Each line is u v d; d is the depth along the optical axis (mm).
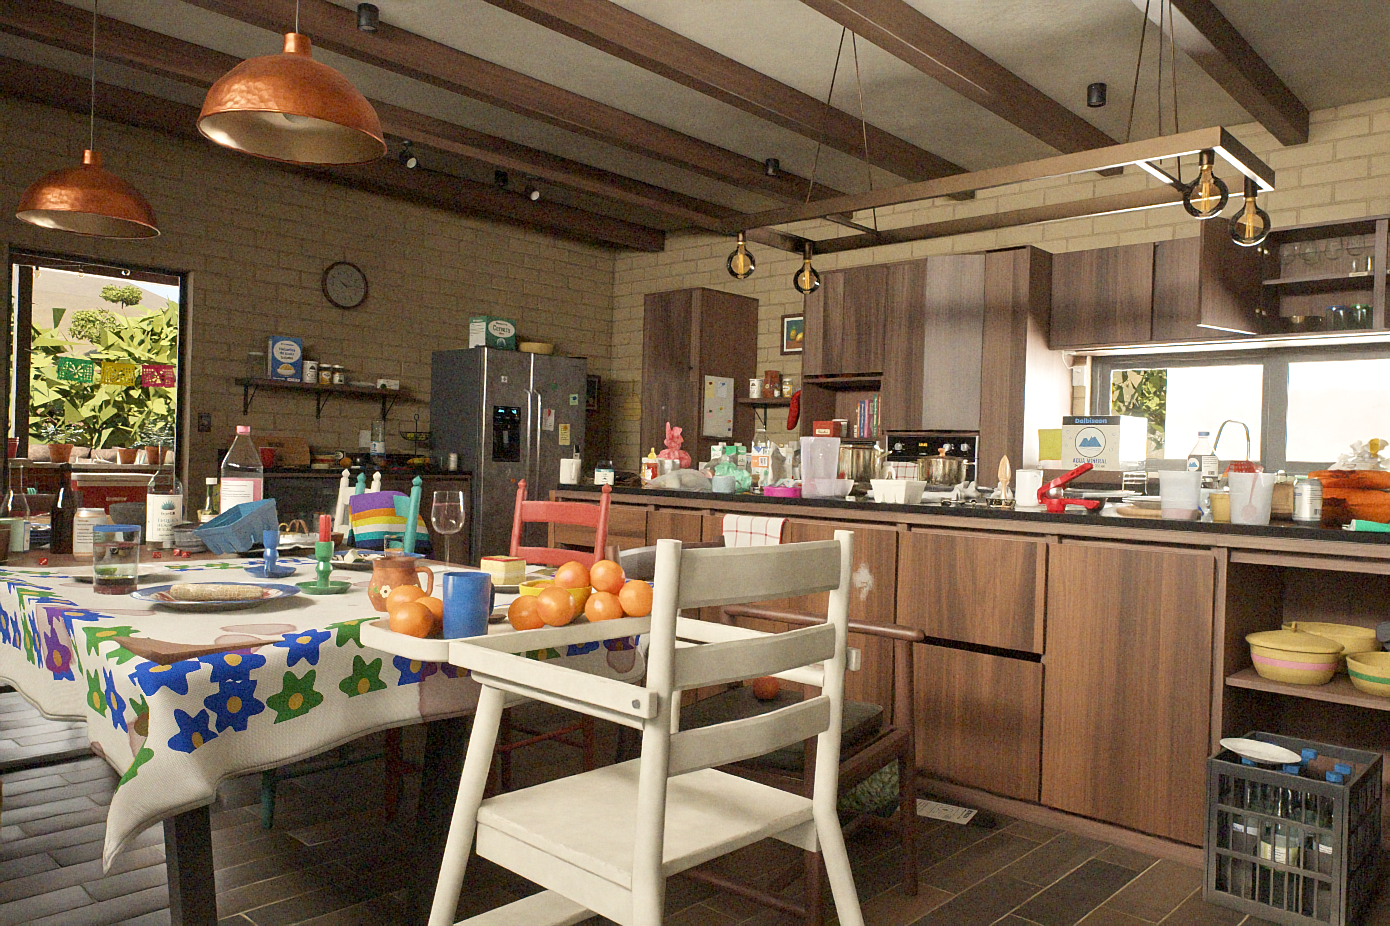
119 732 1441
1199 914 2419
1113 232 5819
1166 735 2702
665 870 1202
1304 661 2566
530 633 1485
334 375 6721
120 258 5897
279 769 3296
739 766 2149
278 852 2620
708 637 1598
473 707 1729
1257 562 2608
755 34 4425
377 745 3593
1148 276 5328
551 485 7354
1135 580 2763
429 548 3329
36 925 2192
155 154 6020
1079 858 2744
